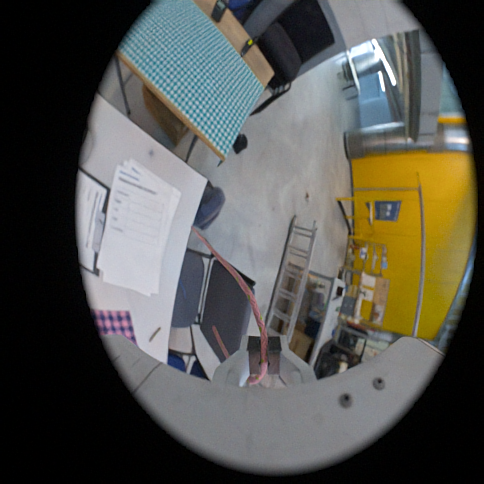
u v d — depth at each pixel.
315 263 2.683
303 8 0.606
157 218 0.319
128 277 0.234
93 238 0.147
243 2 0.536
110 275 0.186
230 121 0.503
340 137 3.973
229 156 1.242
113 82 0.353
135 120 0.576
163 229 0.335
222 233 1.215
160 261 0.324
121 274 0.216
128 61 0.166
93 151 0.138
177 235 0.373
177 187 0.370
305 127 2.273
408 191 3.350
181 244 0.383
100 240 0.163
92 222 0.147
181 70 0.323
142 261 0.276
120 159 0.217
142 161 0.274
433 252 2.828
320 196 2.745
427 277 3.073
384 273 4.641
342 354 1.394
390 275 4.427
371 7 0.445
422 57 0.849
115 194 0.210
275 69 0.818
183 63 0.322
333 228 3.434
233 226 1.304
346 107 5.058
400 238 3.885
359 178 4.691
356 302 3.227
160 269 0.322
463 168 1.508
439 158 2.216
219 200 0.767
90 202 0.141
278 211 1.790
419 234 3.246
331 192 3.245
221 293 0.592
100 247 0.166
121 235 0.226
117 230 0.216
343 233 4.273
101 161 0.165
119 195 0.220
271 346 0.073
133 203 0.257
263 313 1.625
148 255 0.293
